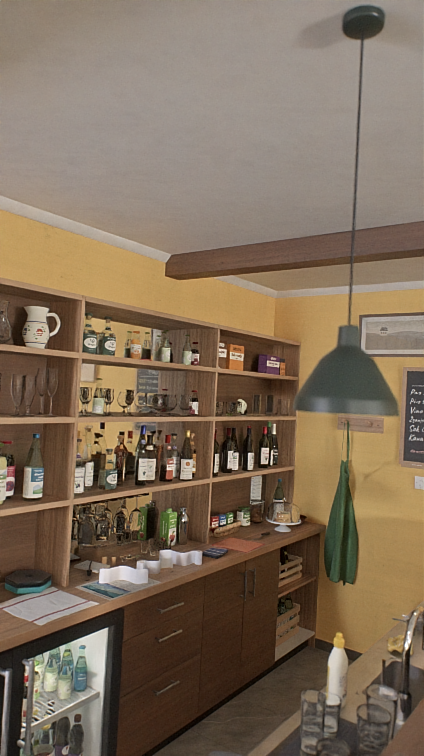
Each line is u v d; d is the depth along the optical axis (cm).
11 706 205.7
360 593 398.5
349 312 120.3
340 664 170.2
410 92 150.3
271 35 129.5
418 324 383.3
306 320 435.0
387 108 159.1
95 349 281.5
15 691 206.9
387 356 393.9
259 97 156.8
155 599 271.7
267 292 438.2
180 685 288.7
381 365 398.1
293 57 137.5
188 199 243.4
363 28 121.1
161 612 268.9
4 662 202.9
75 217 278.3
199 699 301.9
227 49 135.7
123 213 267.8
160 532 338.5
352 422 406.4
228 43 133.3
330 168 202.7
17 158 208.6
